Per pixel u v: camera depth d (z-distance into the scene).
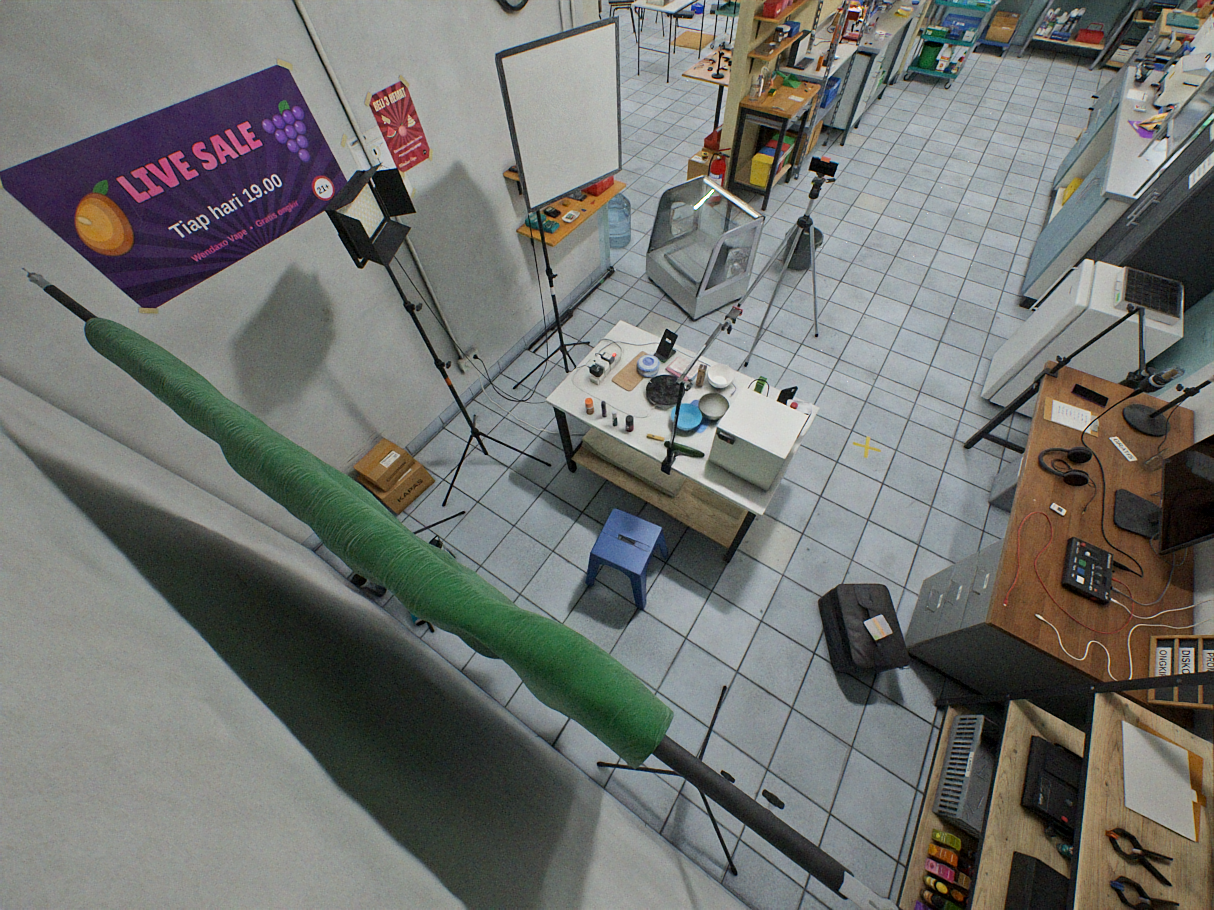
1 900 0.252
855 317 3.631
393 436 2.787
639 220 4.381
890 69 5.441
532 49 1.444
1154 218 2.514
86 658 0.480
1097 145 4.027
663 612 2.447
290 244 1.835
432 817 0.686
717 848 1.931
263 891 0.371
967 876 1.785
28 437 1.008
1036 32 6.201
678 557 2.607
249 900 0.355
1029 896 1.389
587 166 1.853
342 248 2.014
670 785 2.048
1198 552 1.802
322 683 0.875
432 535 2.698
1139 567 1.781
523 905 0.634
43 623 0.484
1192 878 1.197
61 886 0.278
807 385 3.267
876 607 2.157
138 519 1.013
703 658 2.324
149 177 1.420
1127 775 1.311
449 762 0.961
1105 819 1.263
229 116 1.509
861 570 2.553
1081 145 4.200
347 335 2.225
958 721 2.024
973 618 1.819
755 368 3.360
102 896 0.288
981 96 5.703
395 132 1.974
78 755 0.368
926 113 5.480
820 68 4.058
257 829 0.427
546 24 2.356
